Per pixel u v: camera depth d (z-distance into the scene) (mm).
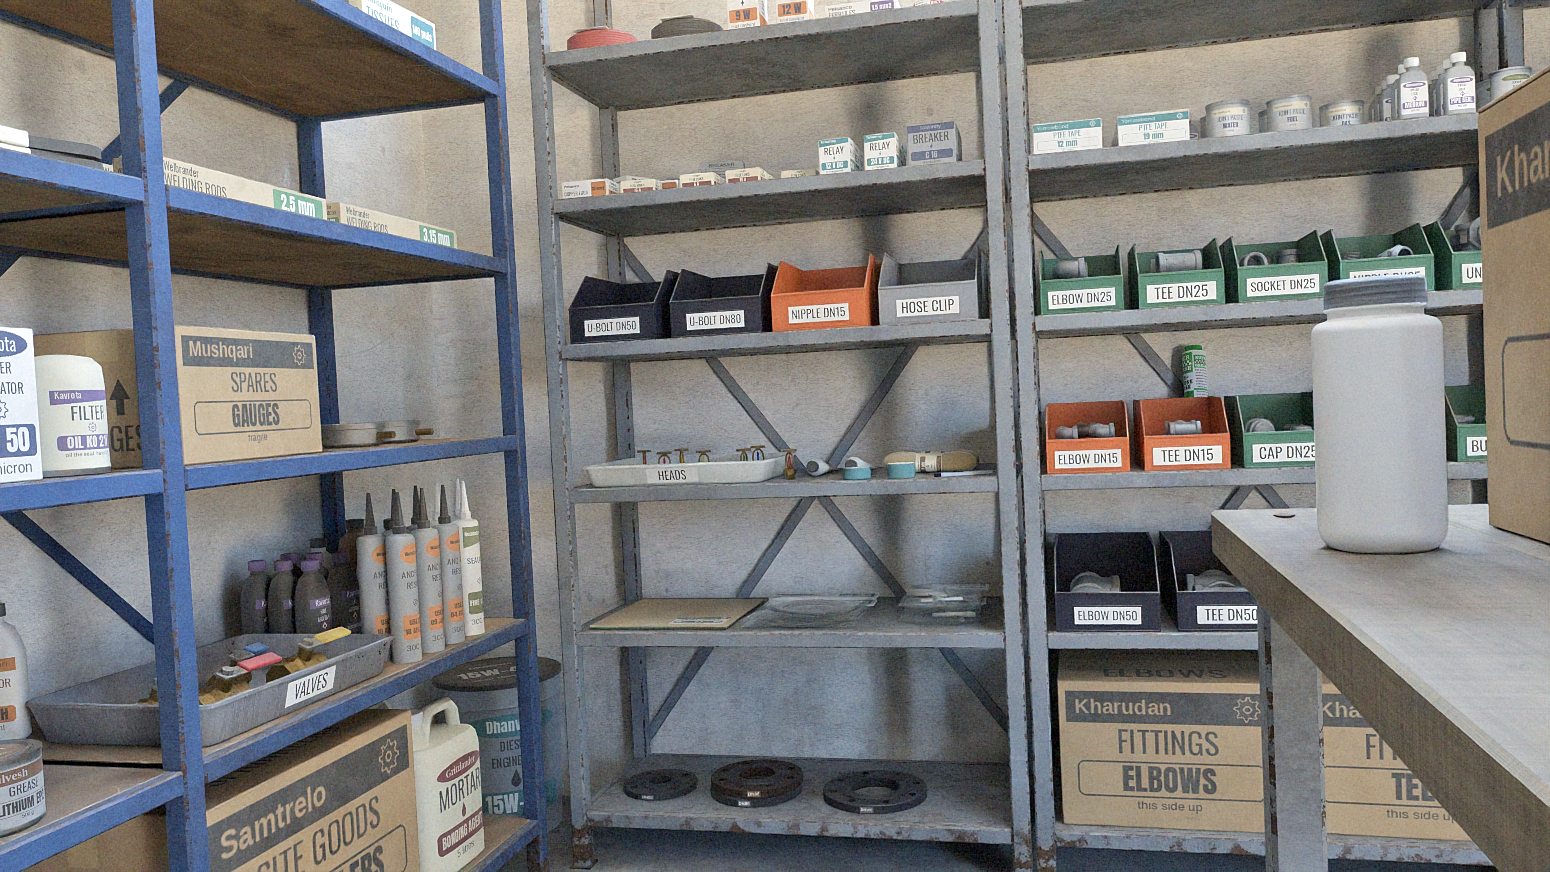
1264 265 2060
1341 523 703
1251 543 773
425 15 2865
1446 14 2303
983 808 2319
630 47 2309
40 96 1794
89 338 1486
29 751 1231
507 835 2243
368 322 2625
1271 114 2080
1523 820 315
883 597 2629
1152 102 2474
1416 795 2063
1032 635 2174
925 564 2633
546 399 2834
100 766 1442
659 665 2796
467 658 2068
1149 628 2134
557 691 2655
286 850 1633
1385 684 451
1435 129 1977
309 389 1733
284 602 2000
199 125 2127
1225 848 2110
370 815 1829
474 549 2164
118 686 1693
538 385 2838
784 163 2668
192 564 2068
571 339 2381
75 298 1844
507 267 2278
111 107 1929
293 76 2093
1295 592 623
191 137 2106
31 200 1366
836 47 2341
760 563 2709
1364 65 2374
